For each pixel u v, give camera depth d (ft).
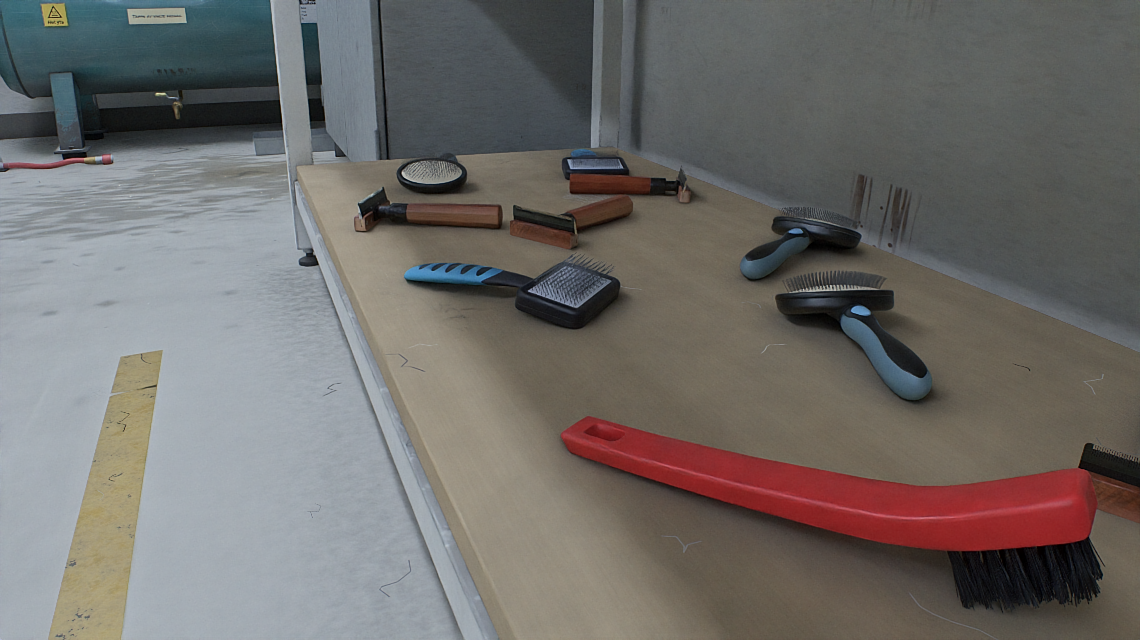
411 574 2.017
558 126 5.046
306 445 2.596
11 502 2.252
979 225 2.629
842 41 3.111
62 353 3.231
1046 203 2.385
